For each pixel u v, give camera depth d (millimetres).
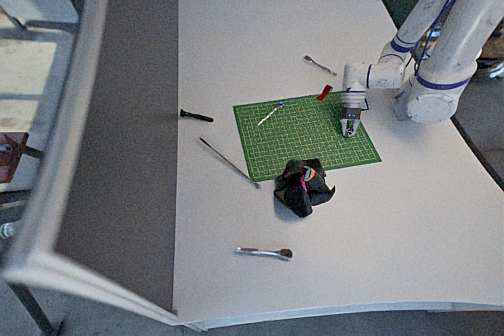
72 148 379
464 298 1066
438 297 1061
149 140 841
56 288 369
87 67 439
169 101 1235
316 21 1877
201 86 1560
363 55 1719
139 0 886
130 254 619
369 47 1756
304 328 1642
